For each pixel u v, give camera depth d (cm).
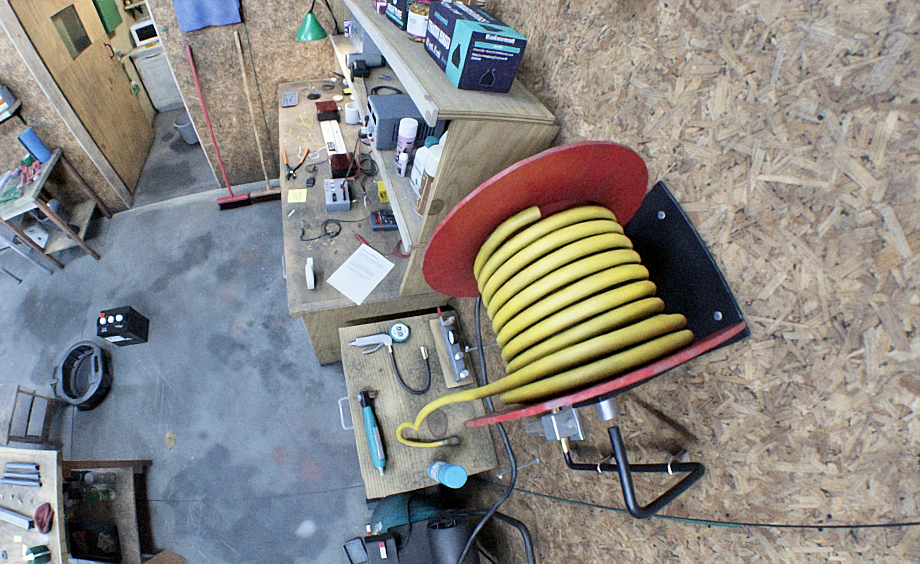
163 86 285.9
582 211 25.9
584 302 23.6
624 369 19.2
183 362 183.9
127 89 227.2
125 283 209.1
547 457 64.2
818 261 11.2
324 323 117.9
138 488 146.9
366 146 142.1
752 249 18.8
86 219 205.7
